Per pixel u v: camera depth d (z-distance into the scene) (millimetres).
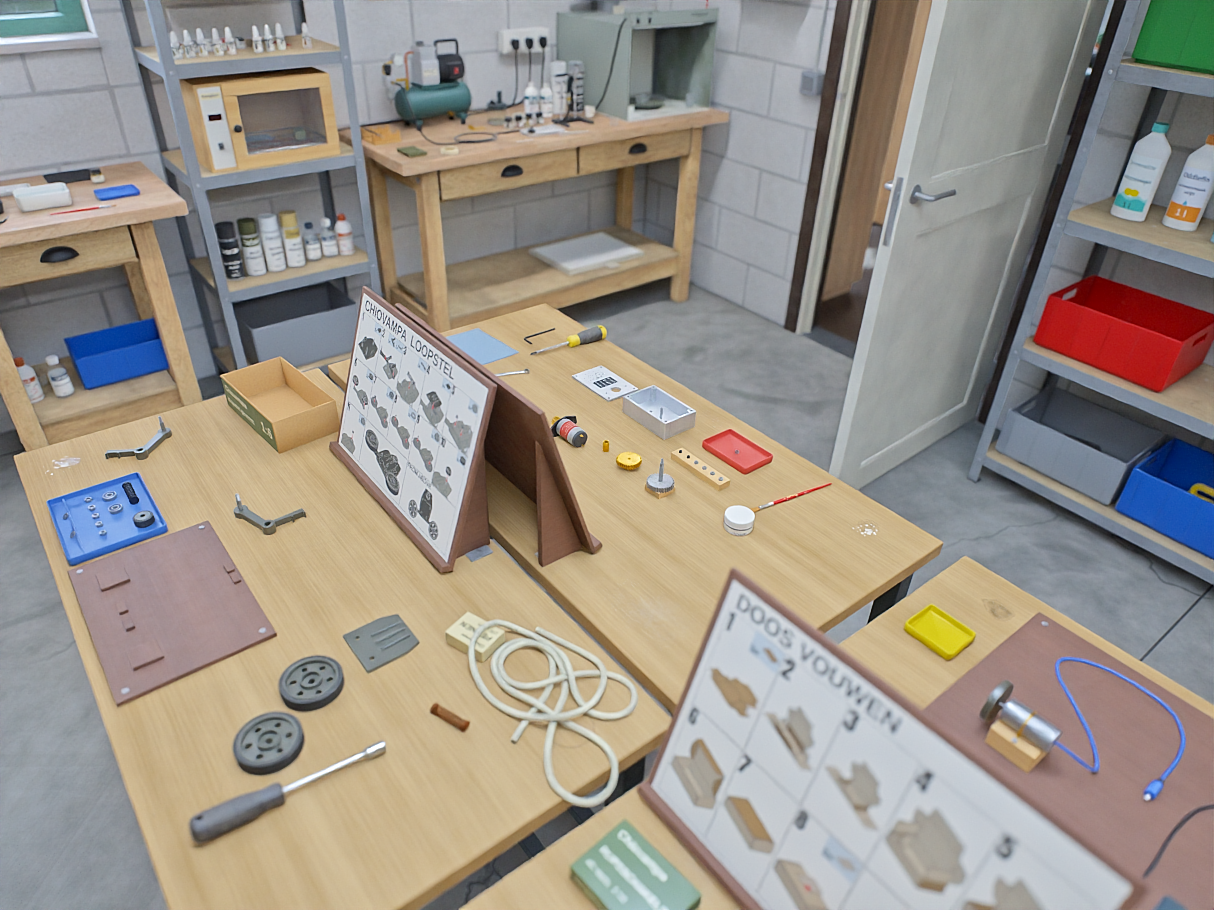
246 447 1597
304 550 1357
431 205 3066
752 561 1367
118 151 2848
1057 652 1202
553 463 1232
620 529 1425
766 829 874
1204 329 2394
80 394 2783
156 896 1671
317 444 1612
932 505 2832
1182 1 2057
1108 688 1149
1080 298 2733
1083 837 643
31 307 2903
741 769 895
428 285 3251
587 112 3528
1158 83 2119
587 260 3858
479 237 3917
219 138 2691
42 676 2120
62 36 2635
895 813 761
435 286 3238
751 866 892
